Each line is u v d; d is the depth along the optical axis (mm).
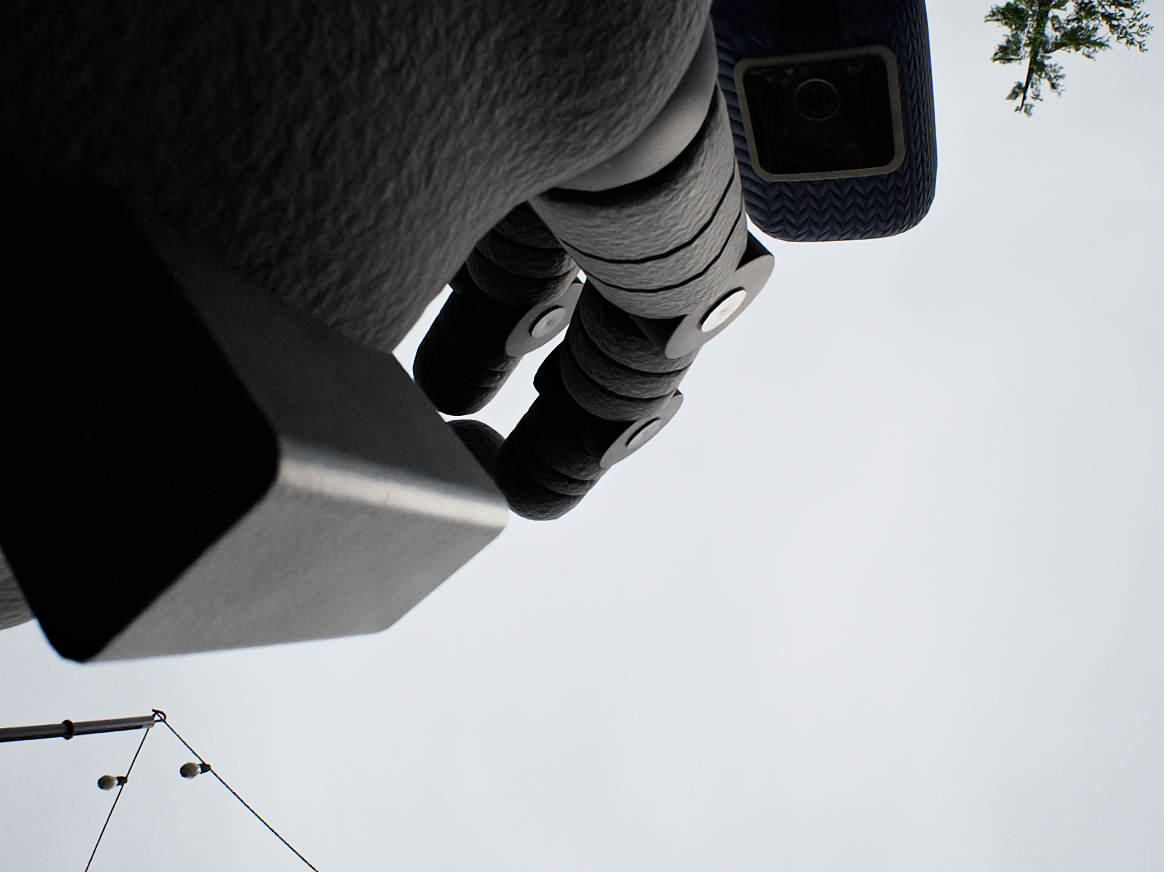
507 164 63
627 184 91
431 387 196
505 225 158
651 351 147
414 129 51
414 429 55
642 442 183
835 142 430
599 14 58
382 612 59
